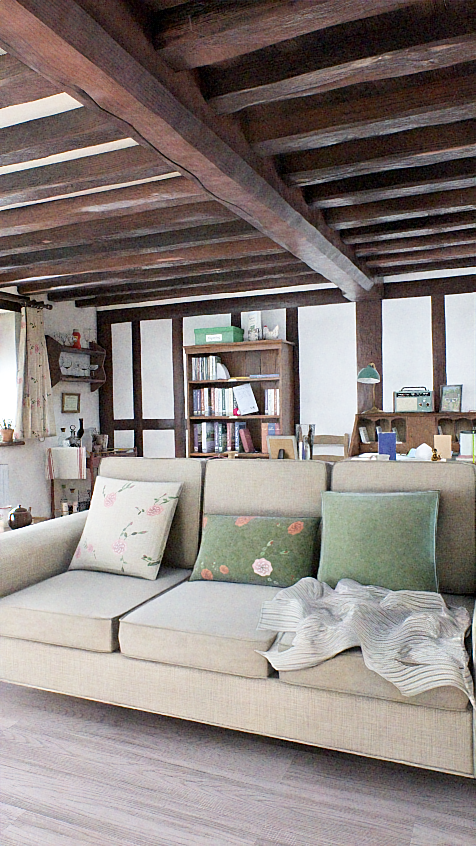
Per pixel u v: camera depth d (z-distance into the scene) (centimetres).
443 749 163.6
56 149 218.6
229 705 188.1
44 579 253.7
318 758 195.9
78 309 549.7
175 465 270.3
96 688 207.8
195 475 266.3
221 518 250.7
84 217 295.7
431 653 166.2
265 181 234.6
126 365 563.2
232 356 518.1
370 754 171.5
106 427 573.2
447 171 257.4
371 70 171.4
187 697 193.8
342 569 216.5
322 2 141.5
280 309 502.7
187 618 199.9
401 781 182.9
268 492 250.4
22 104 204.3
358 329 477.3
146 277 434.6
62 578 248.8
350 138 215.0
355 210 308.5
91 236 331.3
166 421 547.6
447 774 185.8
